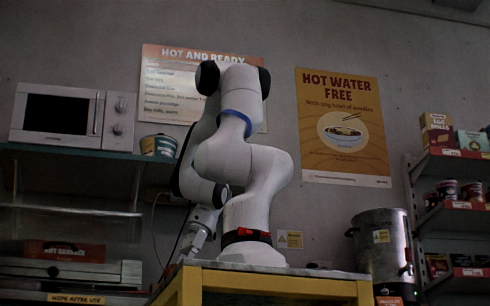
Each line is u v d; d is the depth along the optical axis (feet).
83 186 8.224
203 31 10.150
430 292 8.670
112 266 6.801
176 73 9.660
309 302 5.110
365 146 9.871
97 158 7.566
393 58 10.815
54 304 5.901
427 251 9.150
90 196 8.495
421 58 10.970
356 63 10.573
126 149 7.695
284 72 10.150
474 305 8.932
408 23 11.275
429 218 8.892
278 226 8.951
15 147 7.340
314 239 8.987
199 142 6.735
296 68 10.232
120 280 6.806
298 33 10.573
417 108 10.453
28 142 7.444
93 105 7.854
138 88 9.421
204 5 10.391
